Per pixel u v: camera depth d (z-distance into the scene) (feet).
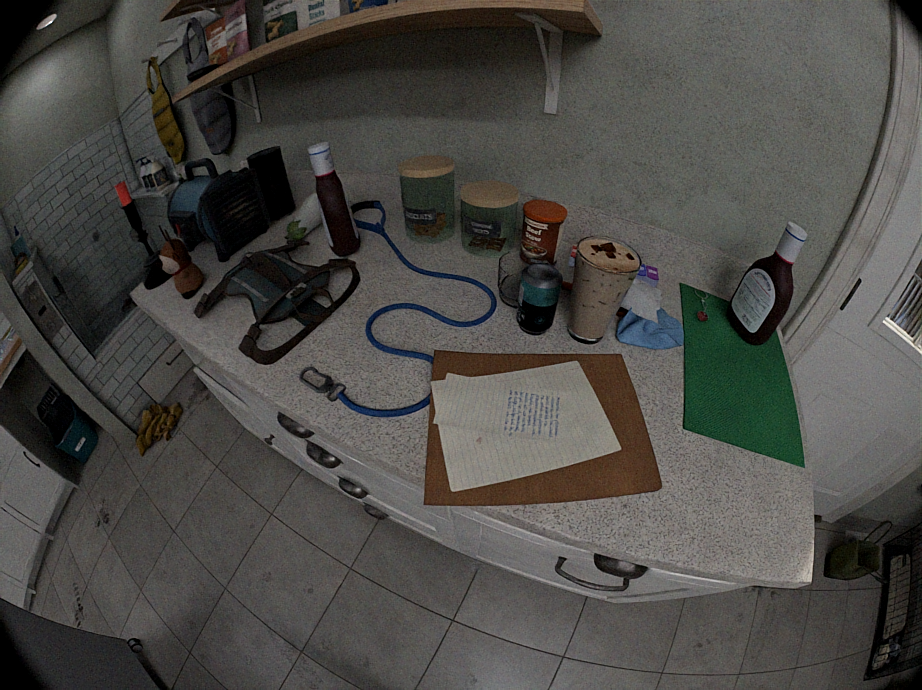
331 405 1.390
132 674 1.061
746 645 2.174
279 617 2.716
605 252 1.353
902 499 1.838
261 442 4.295
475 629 2.860
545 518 1.089
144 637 1.848
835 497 2.690
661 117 1.457
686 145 1.504
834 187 1.080
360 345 1.625
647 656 2.441
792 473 1.092
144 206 4.341
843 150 0.884
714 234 1.799
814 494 2.877
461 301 1.844
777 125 1.090
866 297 1.314
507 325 1.723
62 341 2.388
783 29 0.621
